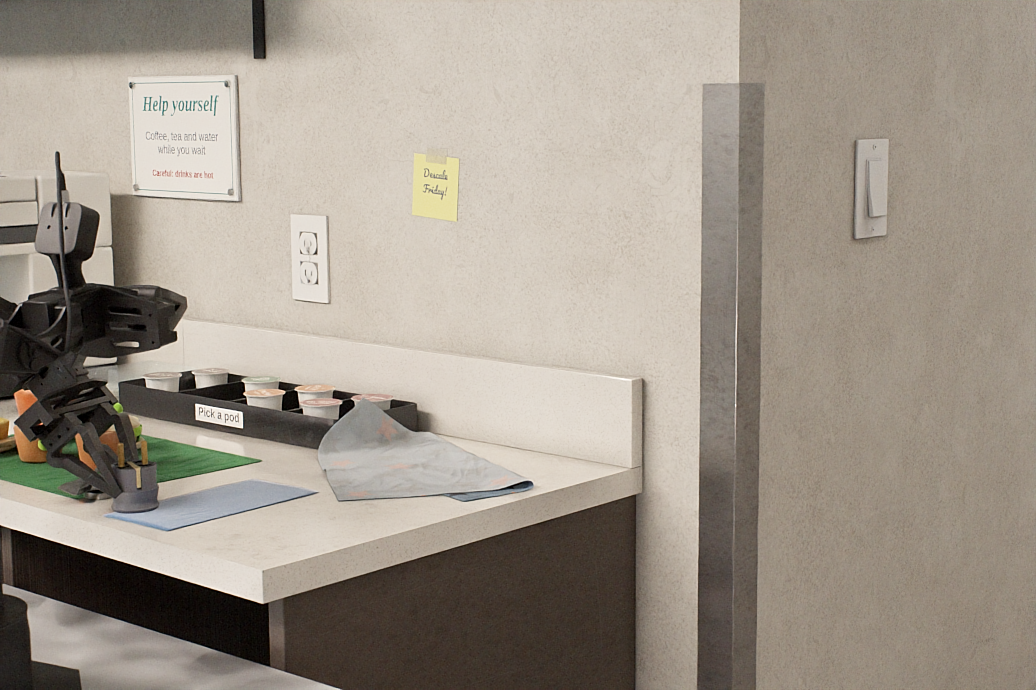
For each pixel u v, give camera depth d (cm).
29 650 137.3
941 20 203.9
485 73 196.1
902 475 207.0
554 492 175.4
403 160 206.7
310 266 219.5
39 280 232.0
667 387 183.4
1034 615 240.4
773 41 176.9
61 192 144.6
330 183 216.1
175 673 146.7
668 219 180.8
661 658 188.3
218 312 234.5
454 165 200.9
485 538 169.1
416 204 205.9
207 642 200.1
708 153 176.2
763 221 178.6
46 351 141.3
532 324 195.6
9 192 227.6
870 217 194.2
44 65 256.0
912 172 201.9
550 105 190.1
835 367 192.6
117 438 184.2
